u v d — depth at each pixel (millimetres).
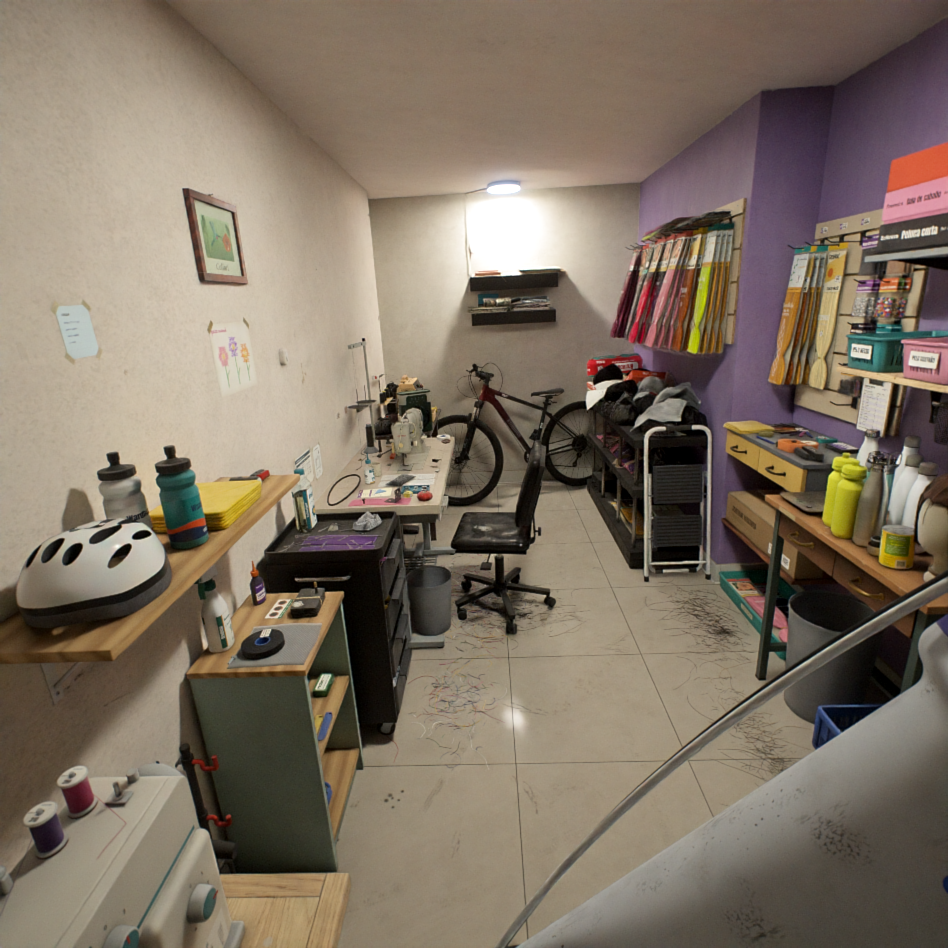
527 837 1654
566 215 4230
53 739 989
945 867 202
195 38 1596
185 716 1405
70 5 1105
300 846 1554
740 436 2604
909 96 1927
